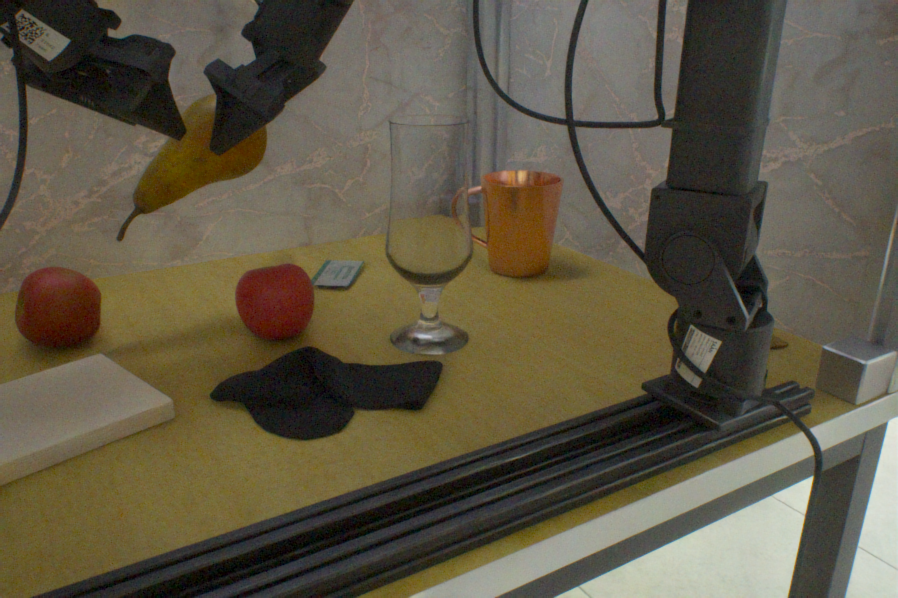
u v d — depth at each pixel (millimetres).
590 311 740
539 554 422
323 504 417
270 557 395
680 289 477
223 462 493
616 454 468
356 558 376
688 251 467
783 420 534
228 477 477
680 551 1630
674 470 484
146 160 820
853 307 634
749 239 480
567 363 631
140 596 359
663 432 488
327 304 758
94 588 359
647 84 781
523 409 558
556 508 436
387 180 978
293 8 576
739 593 1513
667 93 761
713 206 460
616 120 828
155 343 669
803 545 484
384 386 583
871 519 1733
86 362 598
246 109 601
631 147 816
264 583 361
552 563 430
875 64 582
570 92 464
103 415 519
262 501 454
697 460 495
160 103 569
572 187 911
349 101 918
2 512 444
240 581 361
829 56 612
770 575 1561
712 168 459
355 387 584
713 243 461
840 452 589
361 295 782
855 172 611
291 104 883
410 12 922
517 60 956
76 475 479
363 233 984
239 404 565
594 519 439
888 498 1808
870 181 602
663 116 465
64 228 799
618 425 503
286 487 467
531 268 827
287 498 456
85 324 645
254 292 642
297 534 395
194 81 820
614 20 804
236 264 878
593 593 1513
